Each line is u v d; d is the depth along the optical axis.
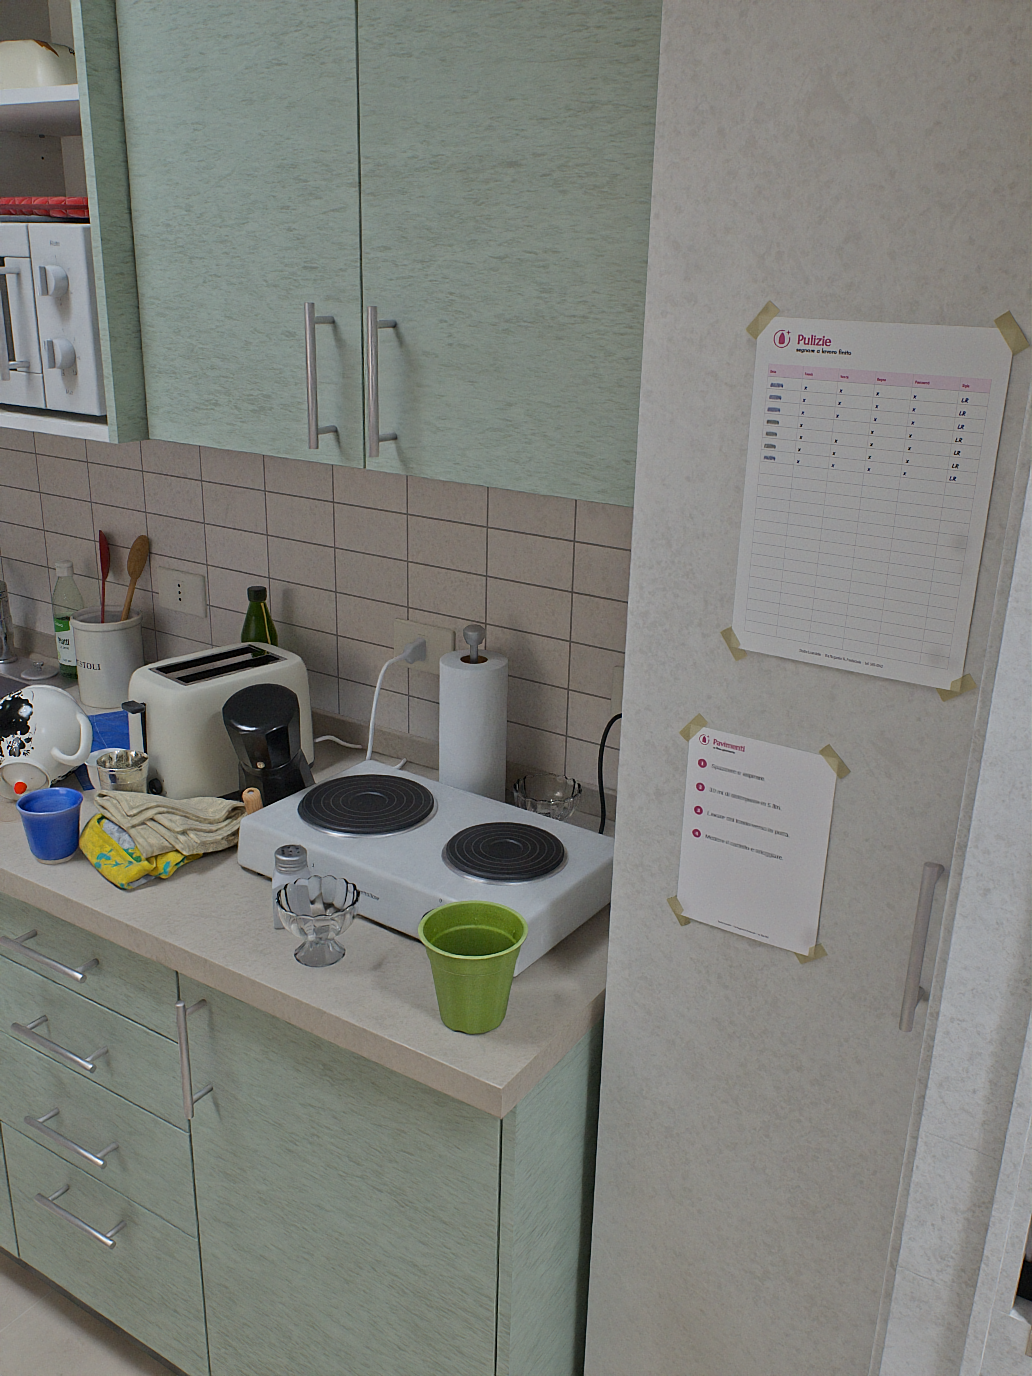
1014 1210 0.940
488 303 1.311
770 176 0.997
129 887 1.569
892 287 0.969
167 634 2.255
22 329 1.677
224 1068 1.517
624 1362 1.472
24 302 1.659
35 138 1.991
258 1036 1.461
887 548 1.026
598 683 1.764
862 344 0.992
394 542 1.900
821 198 0.979
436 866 1.496
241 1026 1.474
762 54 0.974
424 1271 1.411
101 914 1.519
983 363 0.946
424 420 1.400
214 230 1.493
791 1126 1.244
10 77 1.719
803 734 1.117
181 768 1.762
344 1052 1.381
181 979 1.515
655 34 1.135
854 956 1.151
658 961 1.279
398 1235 1.419
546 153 1.227
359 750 2.031
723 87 0.998
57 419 1.702
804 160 0.979
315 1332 1.567
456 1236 1.362
